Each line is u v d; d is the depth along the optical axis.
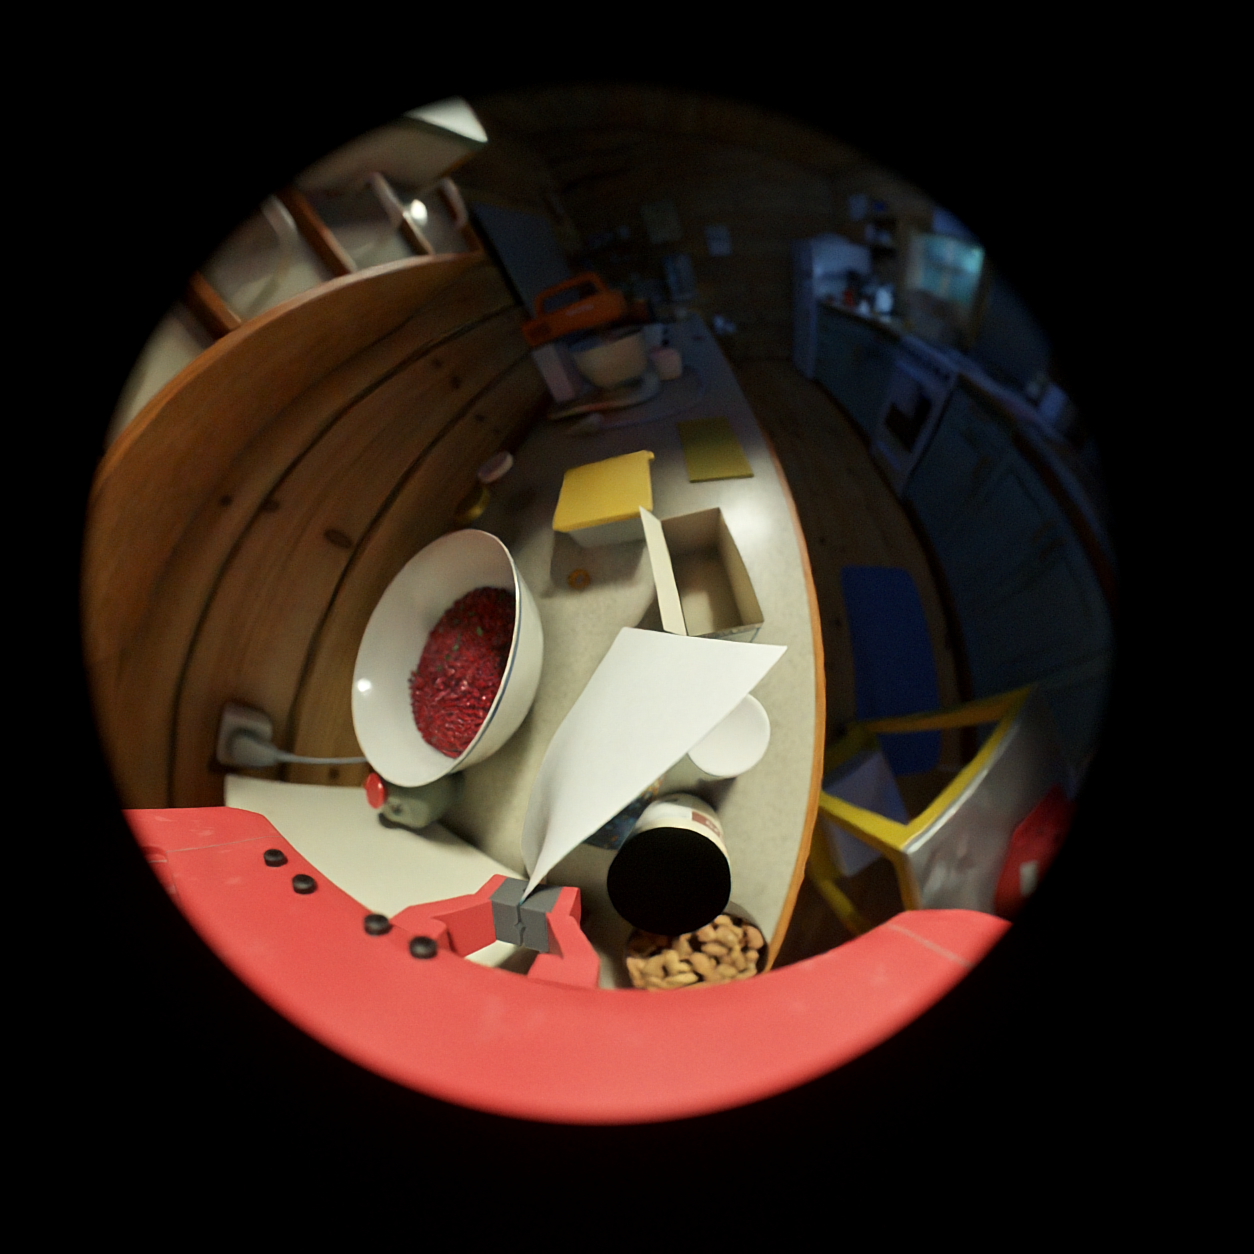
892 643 0.774
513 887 0.053
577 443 0.531
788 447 1.456
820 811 0.350
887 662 0.756
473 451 0.506
